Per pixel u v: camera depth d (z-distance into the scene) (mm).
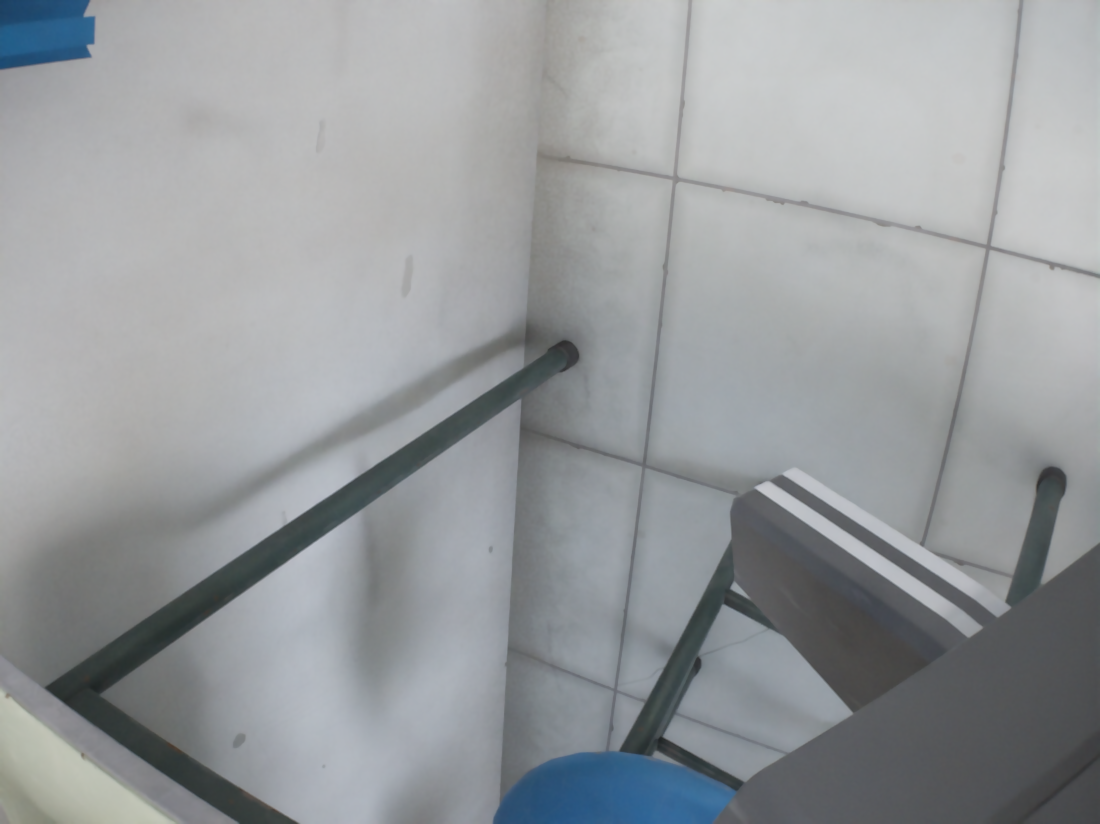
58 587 657
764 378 1039
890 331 954
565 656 1298
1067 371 873
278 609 894
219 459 781
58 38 463
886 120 889
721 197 998
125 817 478
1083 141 799
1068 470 900
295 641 927
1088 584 120
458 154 960
